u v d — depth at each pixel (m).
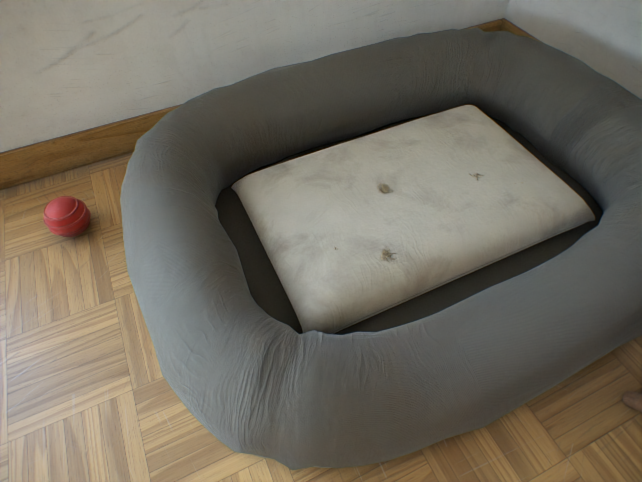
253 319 0.481
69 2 0.677
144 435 0.559
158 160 0.629
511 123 0.876
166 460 0.541
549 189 0.682
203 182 0.665
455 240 0.624
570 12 0.924
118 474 0.532
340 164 0.718
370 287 0.586
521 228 0.650
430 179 0.691
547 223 0.664
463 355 0.511
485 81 0.848
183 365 0.459
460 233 0.629
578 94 0.738
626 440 0.546
